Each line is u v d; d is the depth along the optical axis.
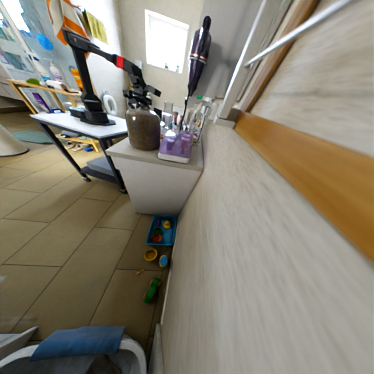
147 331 0.562
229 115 0.270
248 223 0.158
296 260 0.093
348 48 0.097
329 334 0.068
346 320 0.064
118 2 1.320
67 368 0.453
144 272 0.732
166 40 1.610
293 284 0.091
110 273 0.694
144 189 0.701
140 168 0.544
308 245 0.088
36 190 1.002
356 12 0.098
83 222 0.883
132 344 0.405
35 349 0.362
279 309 0.096
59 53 1.668
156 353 0.410
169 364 0.310
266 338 0.100
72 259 0.706
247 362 0.110
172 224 1.027
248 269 0.137
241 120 0.242
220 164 0.330
